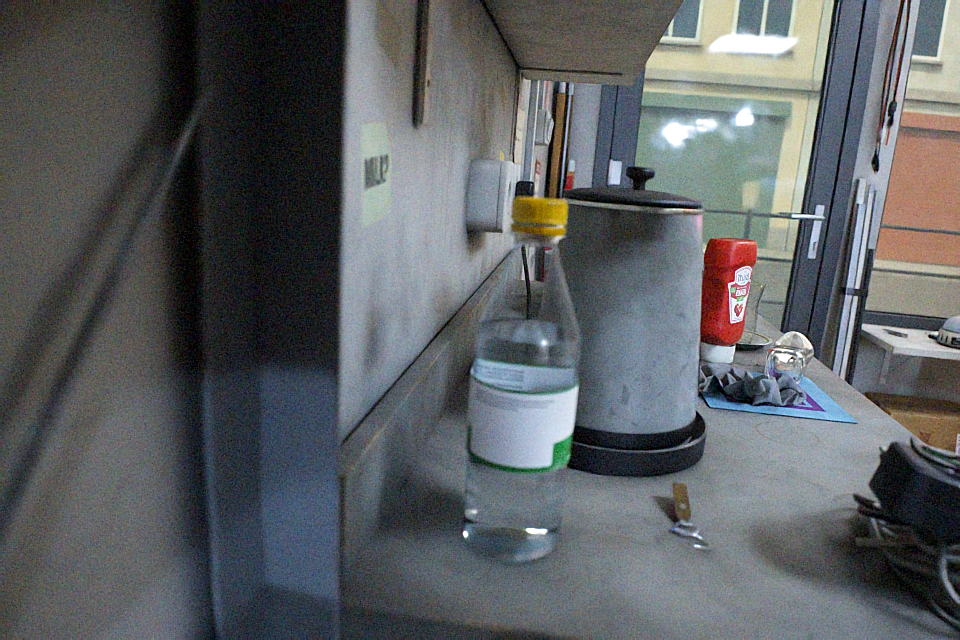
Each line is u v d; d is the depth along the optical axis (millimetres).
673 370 506
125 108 167
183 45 189
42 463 151
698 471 519
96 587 173
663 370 501
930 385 2561
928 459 352
